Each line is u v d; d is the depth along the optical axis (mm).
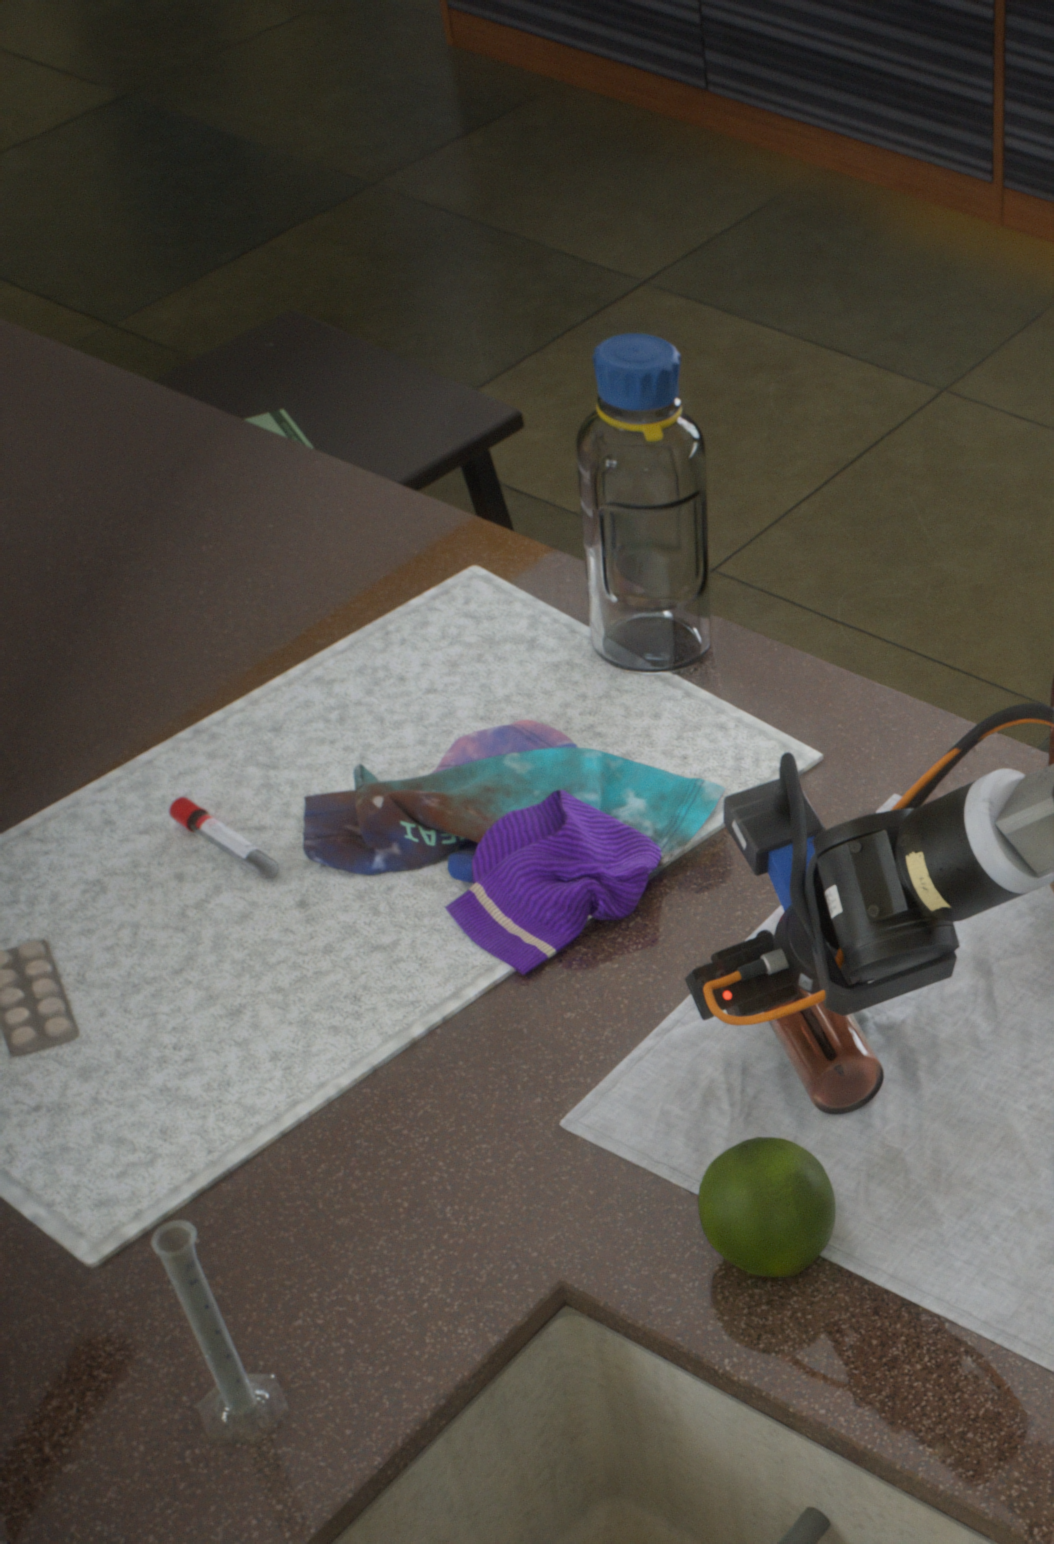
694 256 3767
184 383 2284
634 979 1334
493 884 1352
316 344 2344
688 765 1461
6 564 1591
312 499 1658
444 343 3553
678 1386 1195
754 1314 1170
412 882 1378
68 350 1785
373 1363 1142
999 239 3840
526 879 1341
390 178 3914
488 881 1352
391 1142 1242
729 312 3647
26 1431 1108
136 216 3792
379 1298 1170
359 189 3884
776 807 1194
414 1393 1131
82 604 1563
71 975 1315
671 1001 1322
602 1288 1179
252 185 3880
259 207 3828
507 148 4005
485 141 4020
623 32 4038
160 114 4046
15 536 1614
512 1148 1242
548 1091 1271
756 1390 1140
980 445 3406
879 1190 1229
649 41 4019
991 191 3838
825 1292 1182
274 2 4380
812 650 3049
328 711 1486
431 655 1530
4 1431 1108
